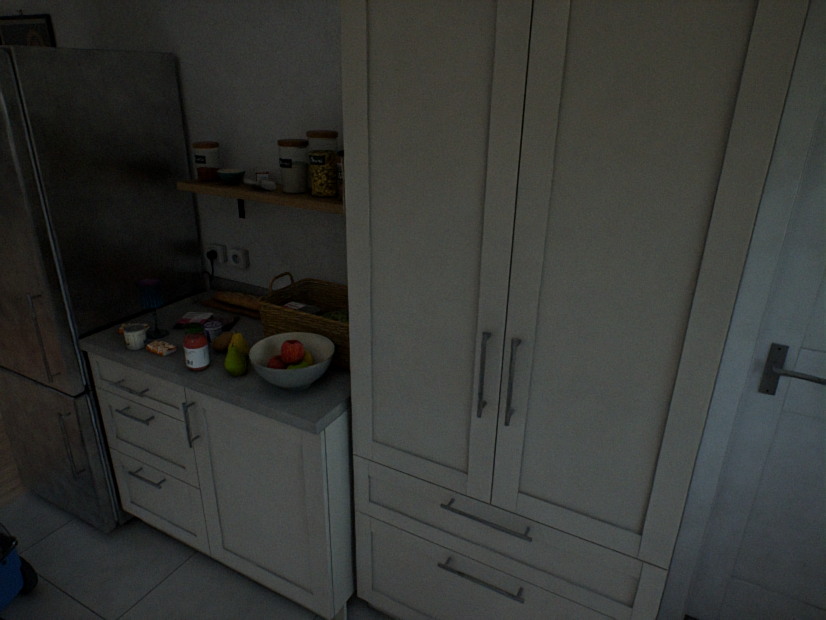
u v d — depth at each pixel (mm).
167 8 2134
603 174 1131
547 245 1234
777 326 1600
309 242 2177
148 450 2094
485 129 1216
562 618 1561
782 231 1415
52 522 2423
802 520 1751
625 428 1287
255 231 2294
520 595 1597
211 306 2307
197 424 1872
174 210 2289
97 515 2291
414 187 1343
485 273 1319
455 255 1350
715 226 1059
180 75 2213
